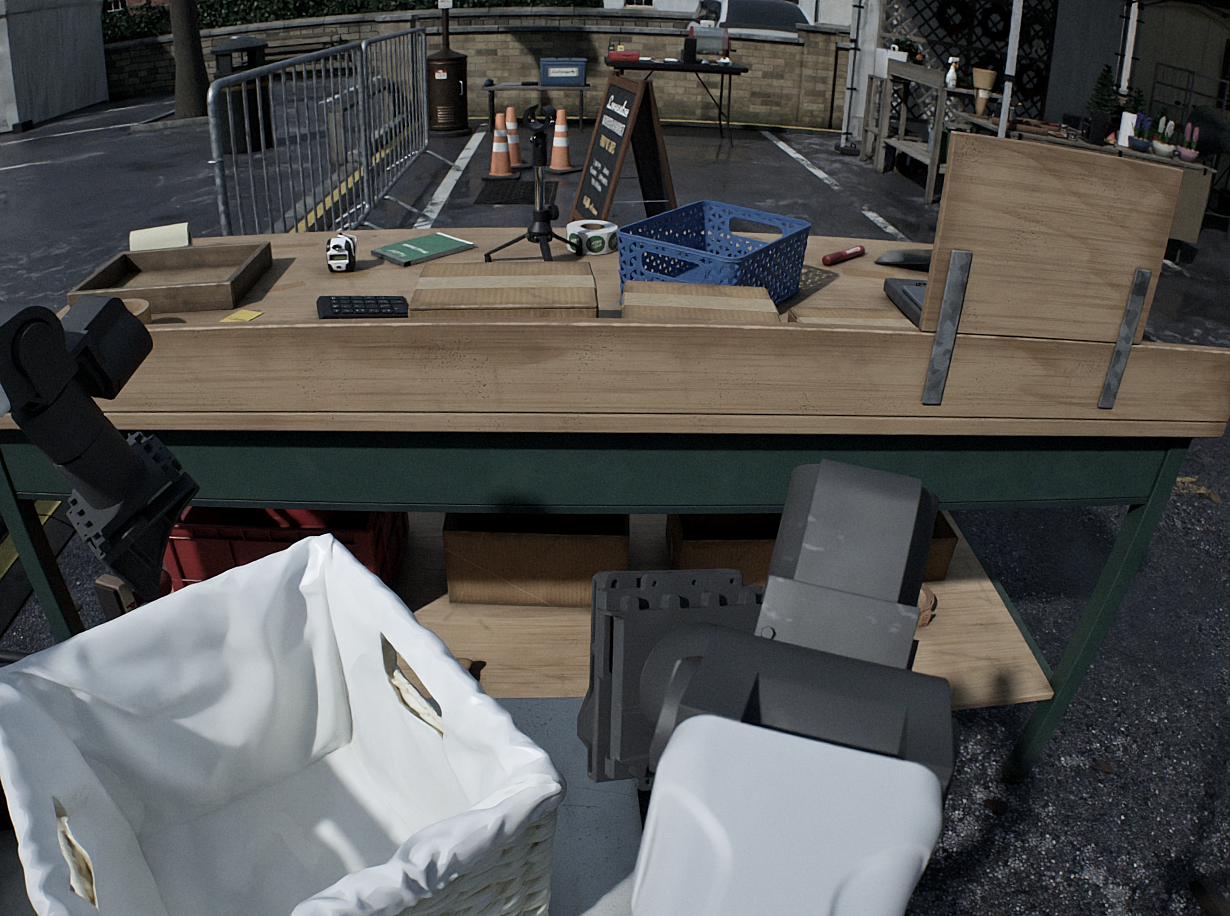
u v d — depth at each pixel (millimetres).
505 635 1425
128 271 1362
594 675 368
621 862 548
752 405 924
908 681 201
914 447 998
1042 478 1028
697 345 885
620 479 1013
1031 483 1032
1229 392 923
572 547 1419
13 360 455
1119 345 883
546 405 919
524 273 1039
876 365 900
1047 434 951
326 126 3400
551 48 7766
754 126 8021
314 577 528
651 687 338
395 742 526
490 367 894
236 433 970
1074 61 6606
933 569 1535
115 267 1310
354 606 504
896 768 166
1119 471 1026
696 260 1099
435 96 7041
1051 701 1283
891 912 128
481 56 7788
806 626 253
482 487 1015
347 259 1321
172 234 1410
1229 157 7007
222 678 511
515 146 5901
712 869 137
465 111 7226
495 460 996
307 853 524
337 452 986
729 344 885
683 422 933
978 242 824
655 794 168
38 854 309
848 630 250
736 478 1015
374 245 1477
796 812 151
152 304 1187
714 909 126
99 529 556
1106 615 1167
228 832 525
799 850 140
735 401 921
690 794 156
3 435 964
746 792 157
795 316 1047
